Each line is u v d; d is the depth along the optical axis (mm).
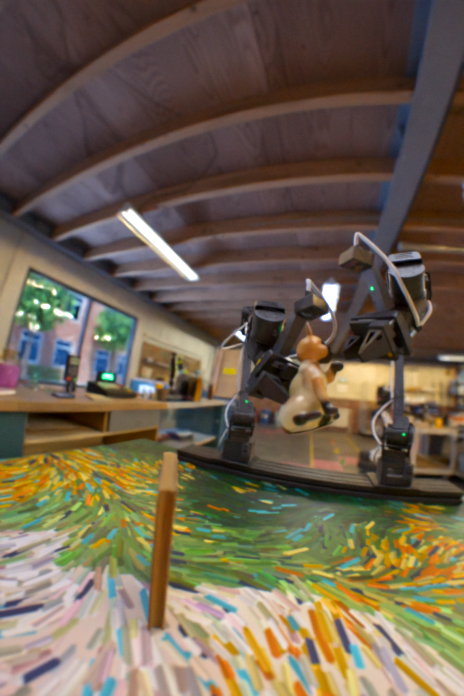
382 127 1161
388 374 7223
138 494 502
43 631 133
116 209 2261
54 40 742
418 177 1260
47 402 856
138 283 4332
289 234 2555
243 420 762
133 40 729
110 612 182
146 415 1542
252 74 1009
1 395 748
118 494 481
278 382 350
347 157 1467
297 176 1584
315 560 322
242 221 2384
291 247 2775
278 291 3980
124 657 133
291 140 1429
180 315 6009
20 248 2439
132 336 4682
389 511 488
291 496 595
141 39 728
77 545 281
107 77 1019
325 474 689
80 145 1533
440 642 133
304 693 110
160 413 1717
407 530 391
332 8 603
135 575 252
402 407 631
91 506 403
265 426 7311
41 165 1695
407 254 330
